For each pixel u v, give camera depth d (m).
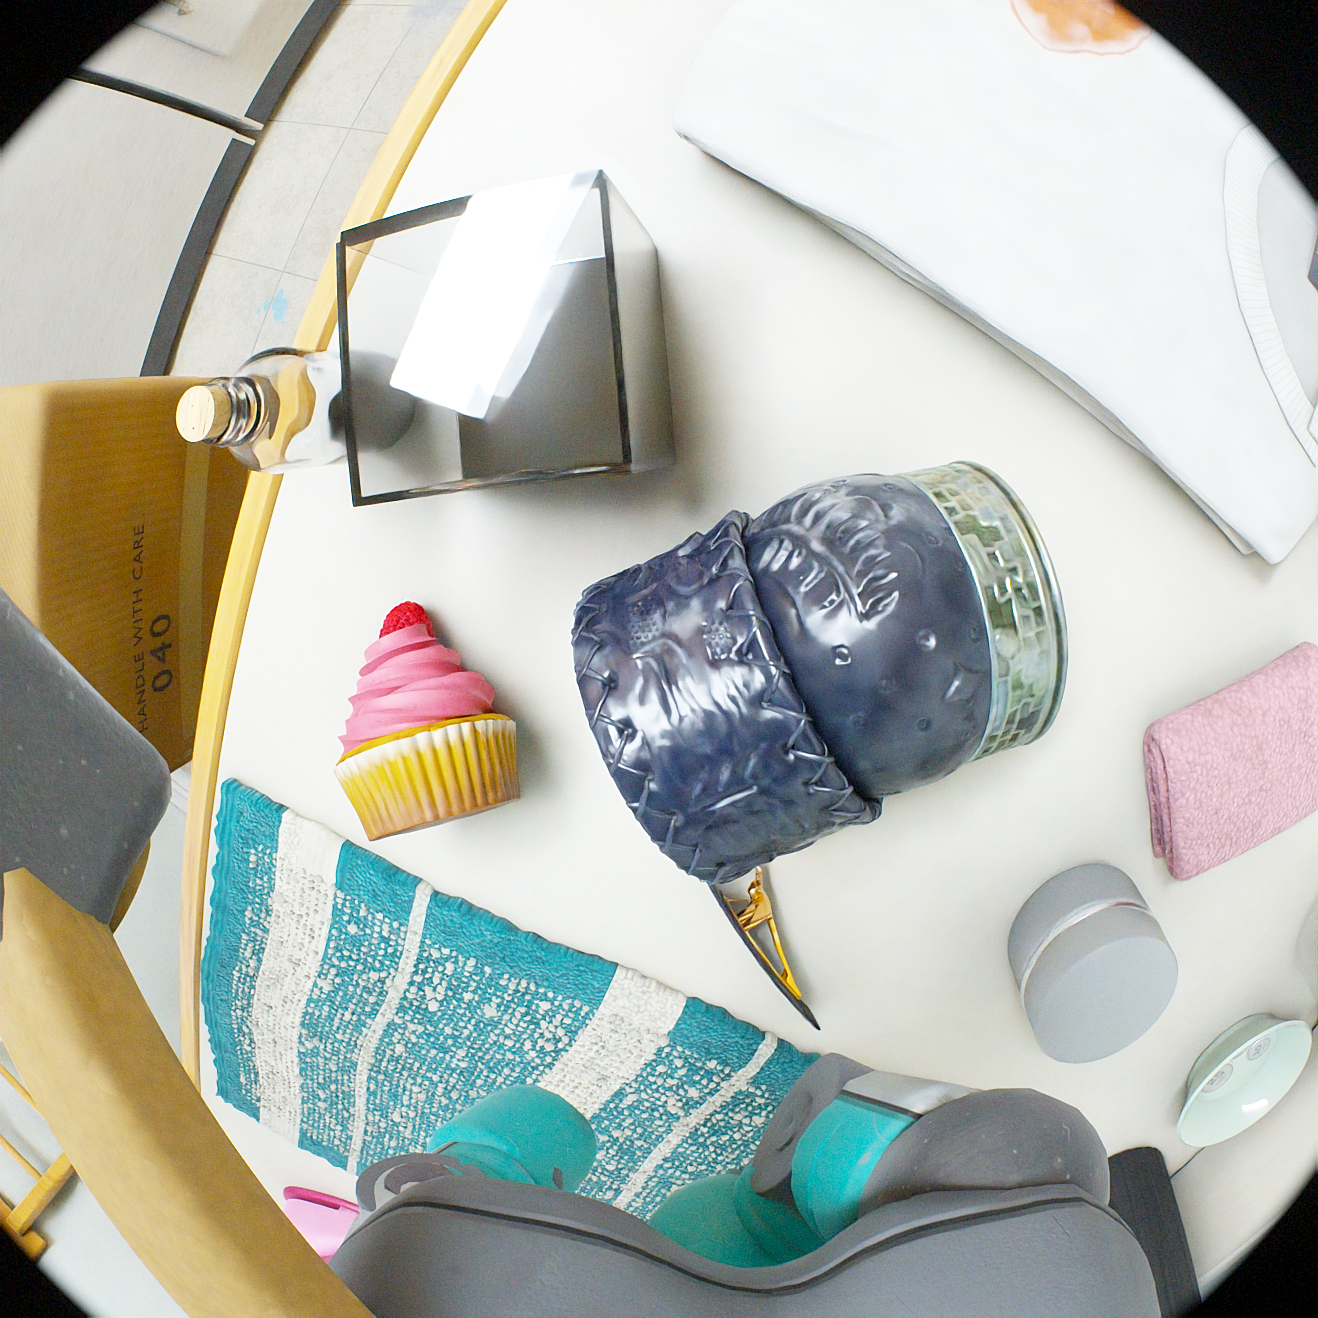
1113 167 0.159
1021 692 0.171
